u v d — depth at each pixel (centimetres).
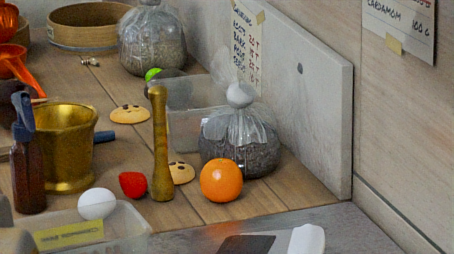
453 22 143.3
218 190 176.0
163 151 176.5
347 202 177.6
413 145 157.6
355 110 173.5
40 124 186.3
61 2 278.8
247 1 204.6
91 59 236.5
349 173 177.0
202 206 177.5
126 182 177.6
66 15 254.7
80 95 221.1
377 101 166.2
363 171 173.9
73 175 182.0
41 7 277.7
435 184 153.2
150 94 173.4
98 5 256.5
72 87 225.1
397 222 165.3
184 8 240.5
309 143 186.5
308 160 187.9
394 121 162.0
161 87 173.5
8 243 102.1
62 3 278.9
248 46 207.1
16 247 102.0
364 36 167.3
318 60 178.5
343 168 176.4
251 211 175.6
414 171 158.3
